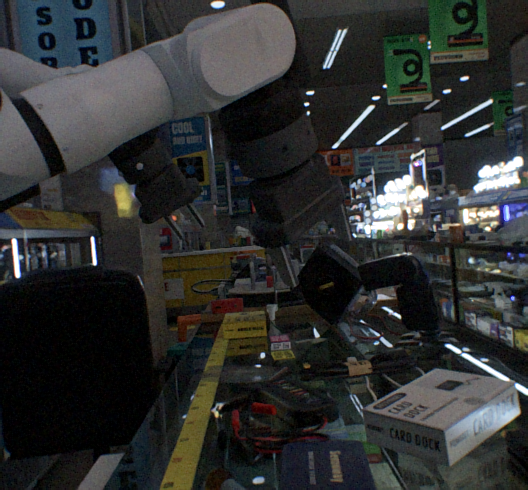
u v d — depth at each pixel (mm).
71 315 1885
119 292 1881
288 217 597
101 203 4216
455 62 7724
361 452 444
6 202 486
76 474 2909
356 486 387
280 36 508
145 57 483
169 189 977
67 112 444
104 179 4211
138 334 1926
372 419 517
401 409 511
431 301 891
